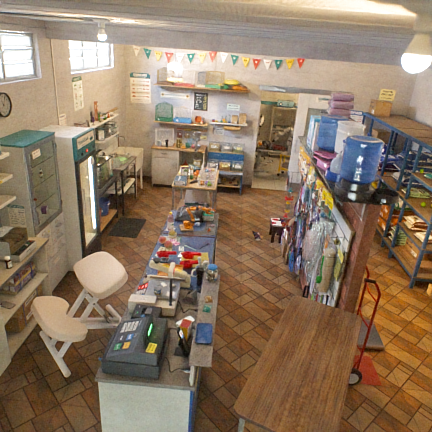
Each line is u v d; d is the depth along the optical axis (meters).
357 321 2.980
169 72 6.888
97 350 3.749
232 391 3.413
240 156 7.902
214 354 3.807
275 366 2.497
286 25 1.952
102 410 2.455
